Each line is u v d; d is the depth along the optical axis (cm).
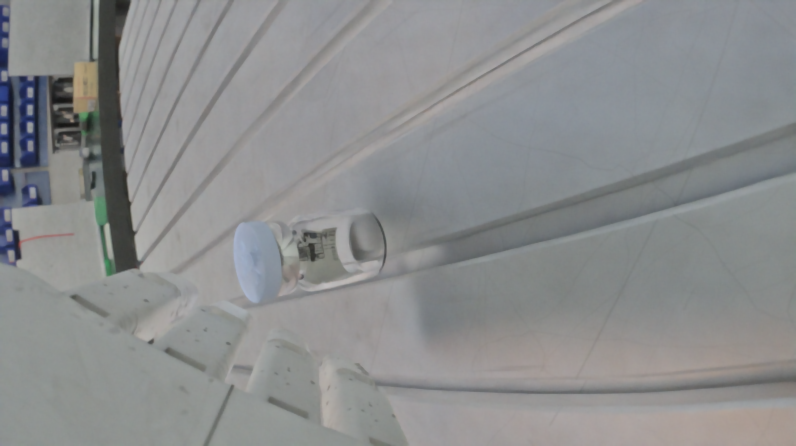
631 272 10.3
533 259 12.5
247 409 5.4
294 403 8.0
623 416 10.6
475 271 14.1
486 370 14.2
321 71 19.6
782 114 7.2
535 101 11.9
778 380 8.4
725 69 8.0
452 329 15.2
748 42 7.5
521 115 12.2
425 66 14.8
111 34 94.5
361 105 17.6
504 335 13.5
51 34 102.3
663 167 9.5
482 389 16.0
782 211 7.4
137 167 57.8
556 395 13.3
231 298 31.7
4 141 261.8
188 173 37.0
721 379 9.6
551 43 12.5
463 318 14.7
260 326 28.0
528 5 11.6
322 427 5.9
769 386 8.3
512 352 13.3
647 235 9.9
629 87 9.8
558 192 11.7
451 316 15.1
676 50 8.8
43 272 91.5
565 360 11.9
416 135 15.5
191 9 34.2
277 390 8.2
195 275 38.7
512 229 14.4
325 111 19.6
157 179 47.5
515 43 12.5
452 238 15.0
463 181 14.1
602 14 11.1
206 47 32.6
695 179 9.9
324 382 12.8
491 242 15.1
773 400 7.7
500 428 13.9
